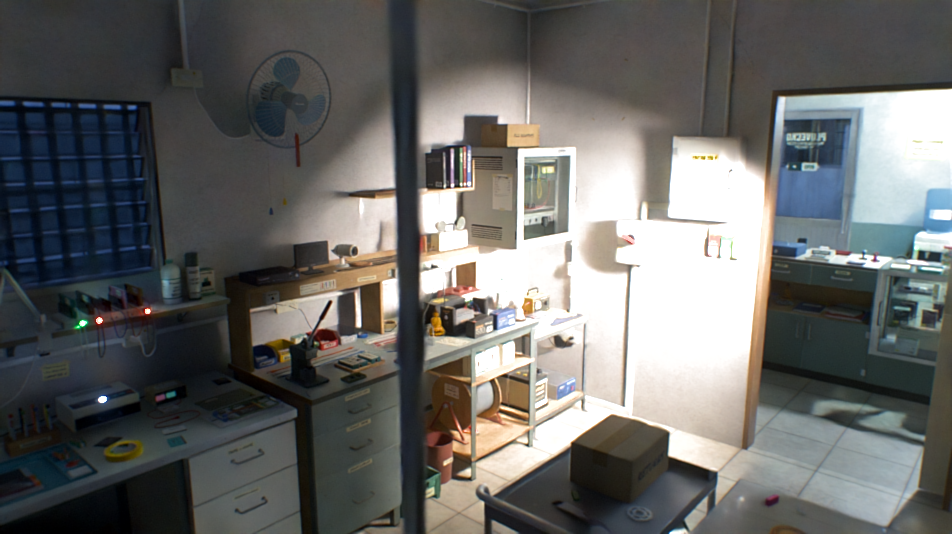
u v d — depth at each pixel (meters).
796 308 4.969
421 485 0.826
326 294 3.359
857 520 1.804
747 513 1.838
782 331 4.966
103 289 2.564
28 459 2.119
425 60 3.690
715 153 3.558
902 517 3.122
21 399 2.401
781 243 5.021
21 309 2.364
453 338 3.363
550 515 1.760
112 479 2.042
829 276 4.691
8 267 2.055
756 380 3.762
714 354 3.845
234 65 2.849
